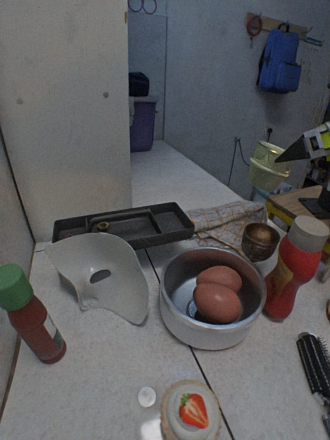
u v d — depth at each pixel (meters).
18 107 0.341
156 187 0.774
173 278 0.378
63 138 0.400
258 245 0.356
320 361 0.260
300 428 0.218
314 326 0.326
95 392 0.242
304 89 1.564
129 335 0.317
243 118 1.514
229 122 1.493
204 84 1.291
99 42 0.336
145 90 0.987
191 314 0.336
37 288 0.378
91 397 0.237
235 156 1.663
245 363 0.280
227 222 0.524
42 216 0.463
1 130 0.349
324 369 0.251
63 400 0.232
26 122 0.359
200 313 0.309
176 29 1.067
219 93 1.355
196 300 0.307
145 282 0.322
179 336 0.298
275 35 1.148
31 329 0.218
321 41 1.395
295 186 2.133
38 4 0.283
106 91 0.385
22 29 0.290
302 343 0.291
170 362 0.282
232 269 0.361
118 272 0.352
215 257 0.397
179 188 0.773
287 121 1.669
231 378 0.263
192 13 1.048
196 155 1.538
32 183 0.419
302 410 0.231
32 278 0.398
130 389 0.248
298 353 0.289
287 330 0.323
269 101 1.513
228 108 1.433
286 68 1.189
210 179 0.853
